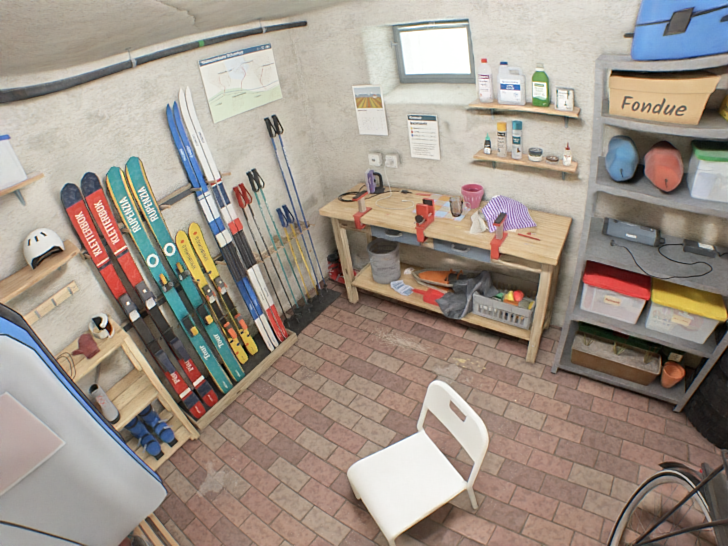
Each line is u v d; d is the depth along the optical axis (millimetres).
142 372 2146
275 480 1973
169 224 2184
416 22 2275
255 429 2285
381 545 1596
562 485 1650
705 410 1586
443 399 1513
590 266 1923
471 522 1613
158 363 2110
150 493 1020
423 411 1663
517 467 1805
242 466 2067
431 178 2577
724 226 1524
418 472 1557
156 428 2151
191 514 1808
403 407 2276
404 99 2387
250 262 2571
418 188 2690
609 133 1689
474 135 2204
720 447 1548
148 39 1472
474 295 2441
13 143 1332
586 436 1841
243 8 1461
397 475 1560
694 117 1142
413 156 2544
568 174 1973
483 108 2067
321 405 2381
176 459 2132
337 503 1819
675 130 1156
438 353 2589
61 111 1455
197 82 2044
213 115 2209
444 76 2341
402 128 2484
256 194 2563
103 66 1551
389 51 2420
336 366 2640
